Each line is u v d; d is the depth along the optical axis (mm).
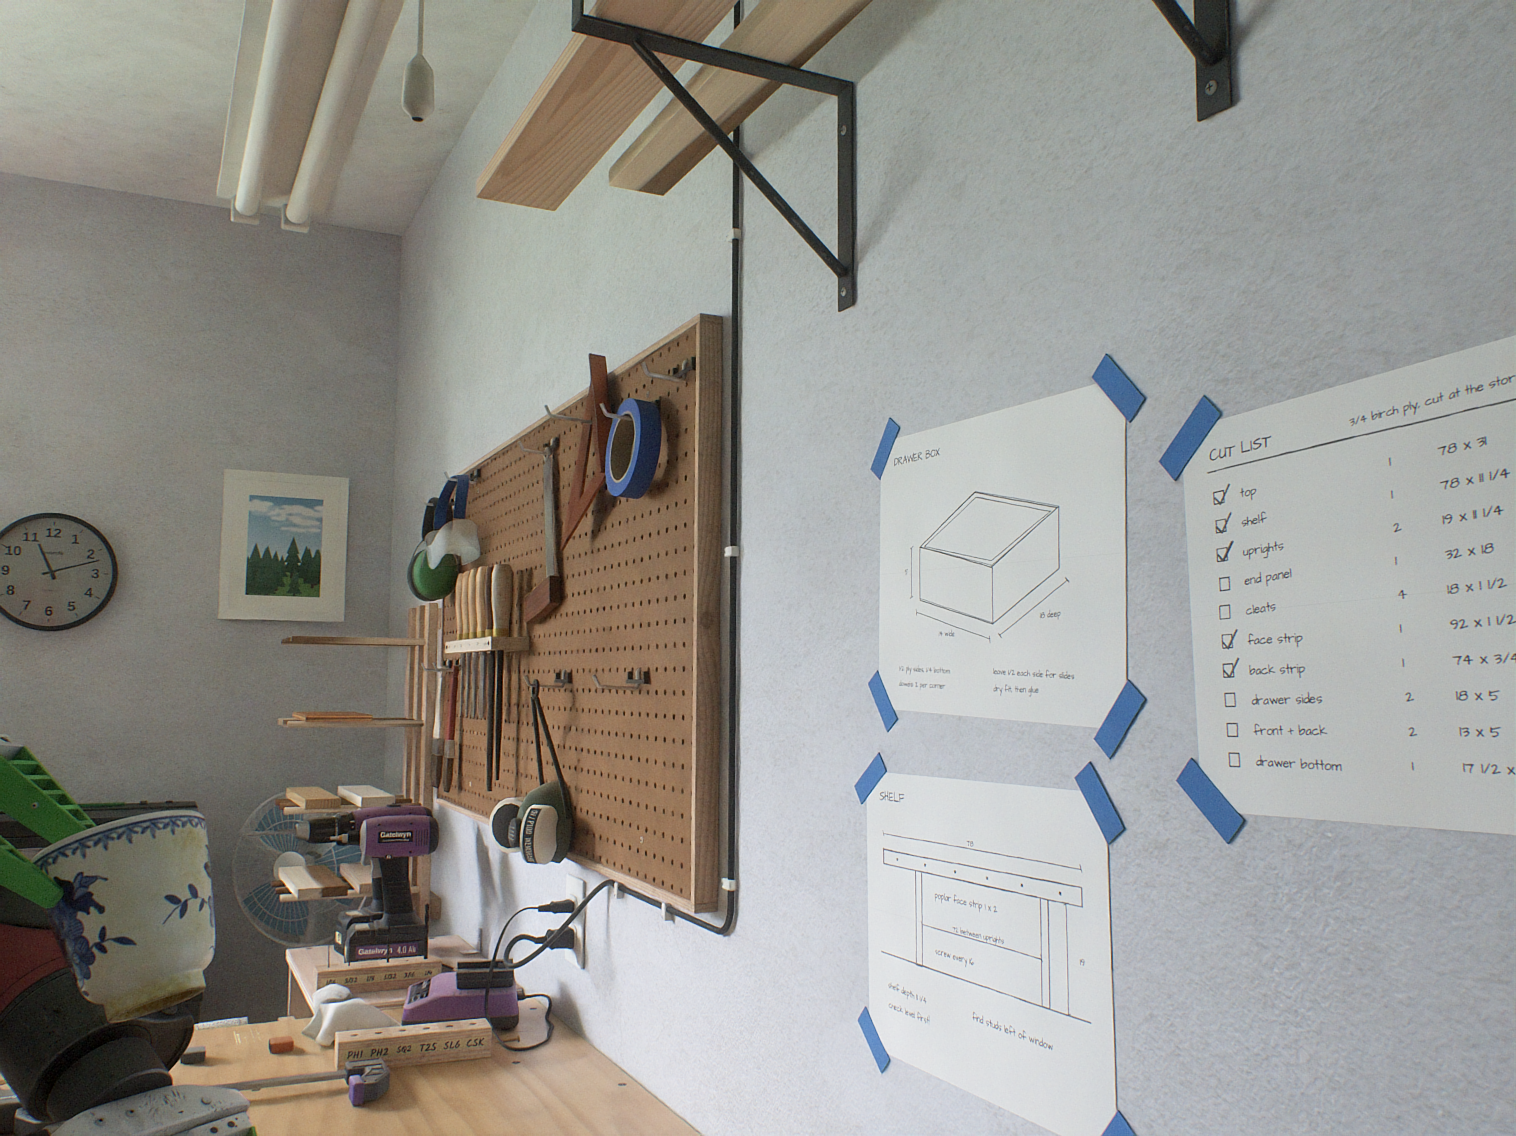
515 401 2050
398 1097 1355
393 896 1966
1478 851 543
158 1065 754
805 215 1146
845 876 1026
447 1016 1599
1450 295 567
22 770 701
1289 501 641
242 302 2941
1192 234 711
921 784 931
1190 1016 686
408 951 1948
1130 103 763
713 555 1274
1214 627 682
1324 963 610
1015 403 851
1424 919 564
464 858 2223
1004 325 867
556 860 1613
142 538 2806
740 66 1040
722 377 1298
